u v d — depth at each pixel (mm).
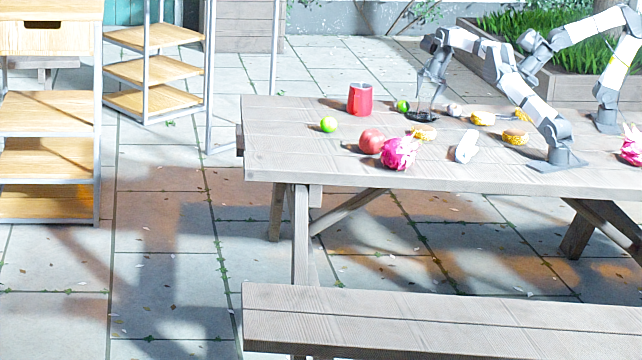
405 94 5654
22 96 4048
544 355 2187
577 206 2879
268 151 2738
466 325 2312
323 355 2229
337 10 7124
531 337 2262
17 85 5720
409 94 5655
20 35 3557
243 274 3410
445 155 2725
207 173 4363
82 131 3666
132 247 3608
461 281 3383
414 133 2632
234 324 3078
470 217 3926
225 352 2914
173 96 5347
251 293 2451
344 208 2967
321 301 2416
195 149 4673
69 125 3683
